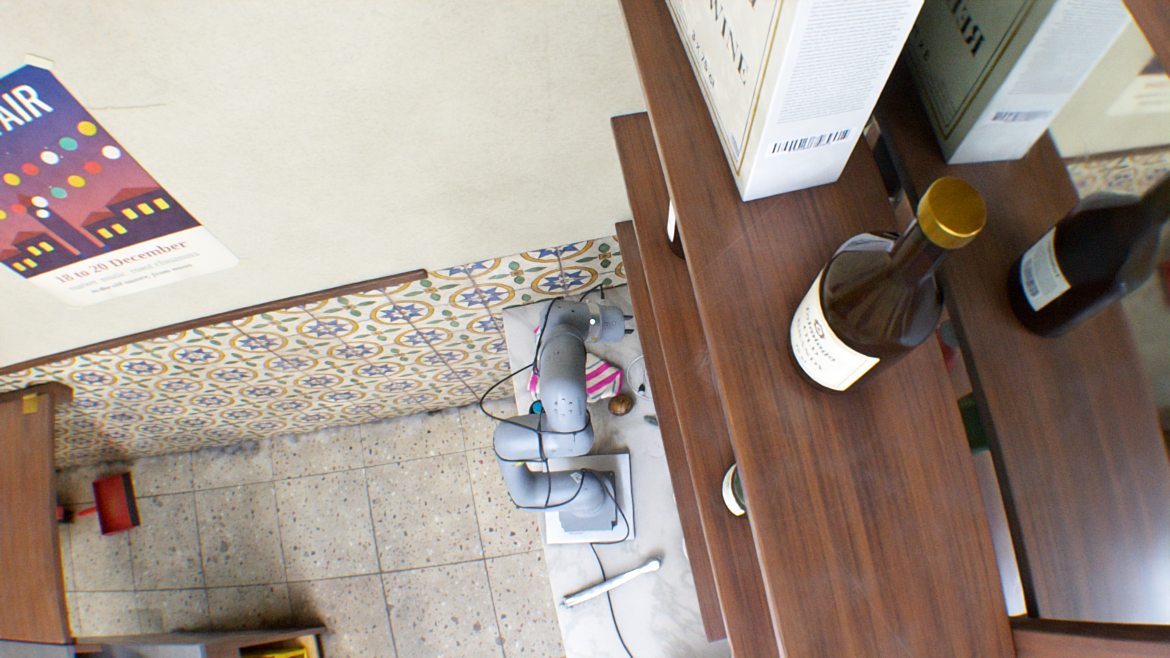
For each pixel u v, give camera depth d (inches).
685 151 26.08
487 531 96.60
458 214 51.36
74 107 28.89
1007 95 17.55
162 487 96.47
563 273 65.67
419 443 100.71
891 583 20.88
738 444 22.48
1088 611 16.55
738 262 24.60
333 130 38.55
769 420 22.74
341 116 37.59
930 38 20.85
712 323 23.84
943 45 20.19
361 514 96.80
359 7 30.37
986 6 17.30
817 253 24.76
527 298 69.46
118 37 26.22
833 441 22.51
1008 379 20.38
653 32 28.05
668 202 42.10
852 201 25.49
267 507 96.45
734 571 35.01
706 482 36.62
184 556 92.84
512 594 93.59
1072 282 16.38
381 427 101.36
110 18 24.97
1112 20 12.54
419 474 99.14
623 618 60.57
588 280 68.50
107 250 42.23
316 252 51.34
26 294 43.66
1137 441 14.32
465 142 43.19
